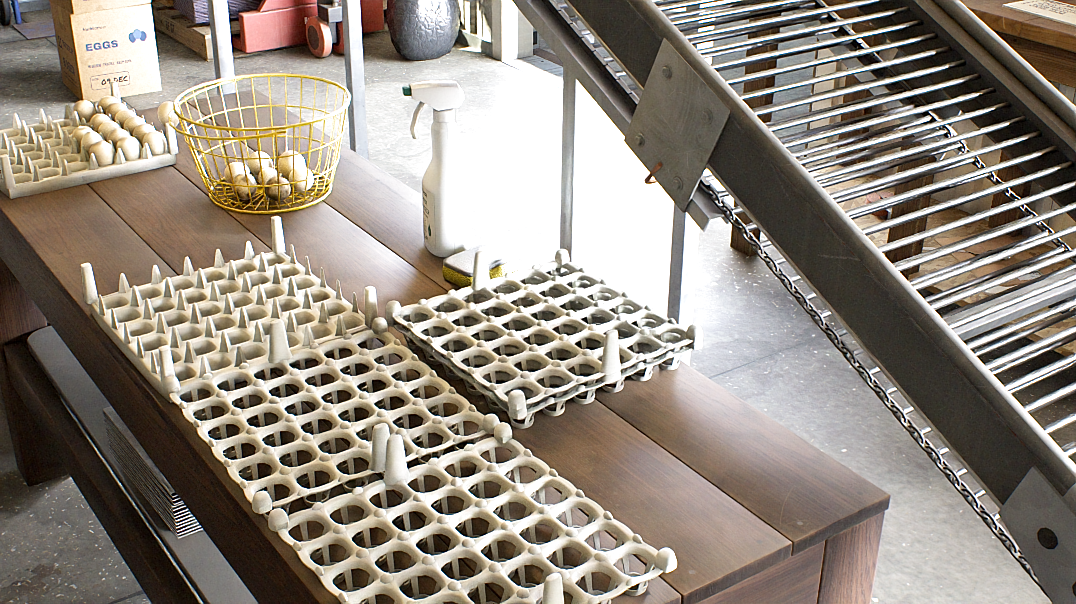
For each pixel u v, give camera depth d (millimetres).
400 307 1806
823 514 1486
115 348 1812
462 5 5834
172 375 1666
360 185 2357
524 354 1711
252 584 1537
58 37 5184
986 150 1545
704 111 1448
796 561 1465
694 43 1714
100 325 1863
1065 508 1176
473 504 1437
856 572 1549
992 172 1681
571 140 2014
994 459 1236
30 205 2259
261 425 1616
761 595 1451
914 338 1281
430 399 1633
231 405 1616
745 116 1402
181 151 2501
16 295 2624
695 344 1753
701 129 1462
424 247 2122
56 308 2076
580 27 1931
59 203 2269
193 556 2019
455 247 2078
